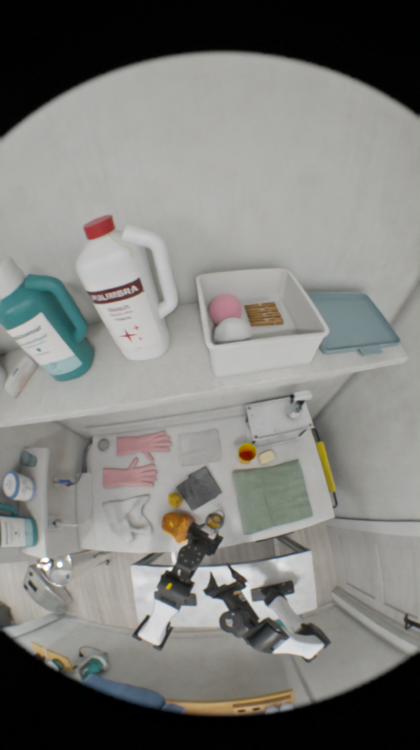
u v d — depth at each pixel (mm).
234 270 427
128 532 776
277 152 216
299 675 369
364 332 432
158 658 642
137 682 355
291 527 817
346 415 1089
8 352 447
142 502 865
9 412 348
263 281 426
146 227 309
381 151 178
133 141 171
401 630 360
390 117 102
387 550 741
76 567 791
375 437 846
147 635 286
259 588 668
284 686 329
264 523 822
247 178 258
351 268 443
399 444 685
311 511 836
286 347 329
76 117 99
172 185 253
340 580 1156
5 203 159
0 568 1011
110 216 198
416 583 462
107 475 939
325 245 386
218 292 436
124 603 1138
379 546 815
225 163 232
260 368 370
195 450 1020
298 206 308
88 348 387
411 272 446
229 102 136
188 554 393
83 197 225
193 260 391
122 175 216
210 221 324
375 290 511
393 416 720
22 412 348
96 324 467
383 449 788
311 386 1009
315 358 397
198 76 89
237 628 260
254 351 325
